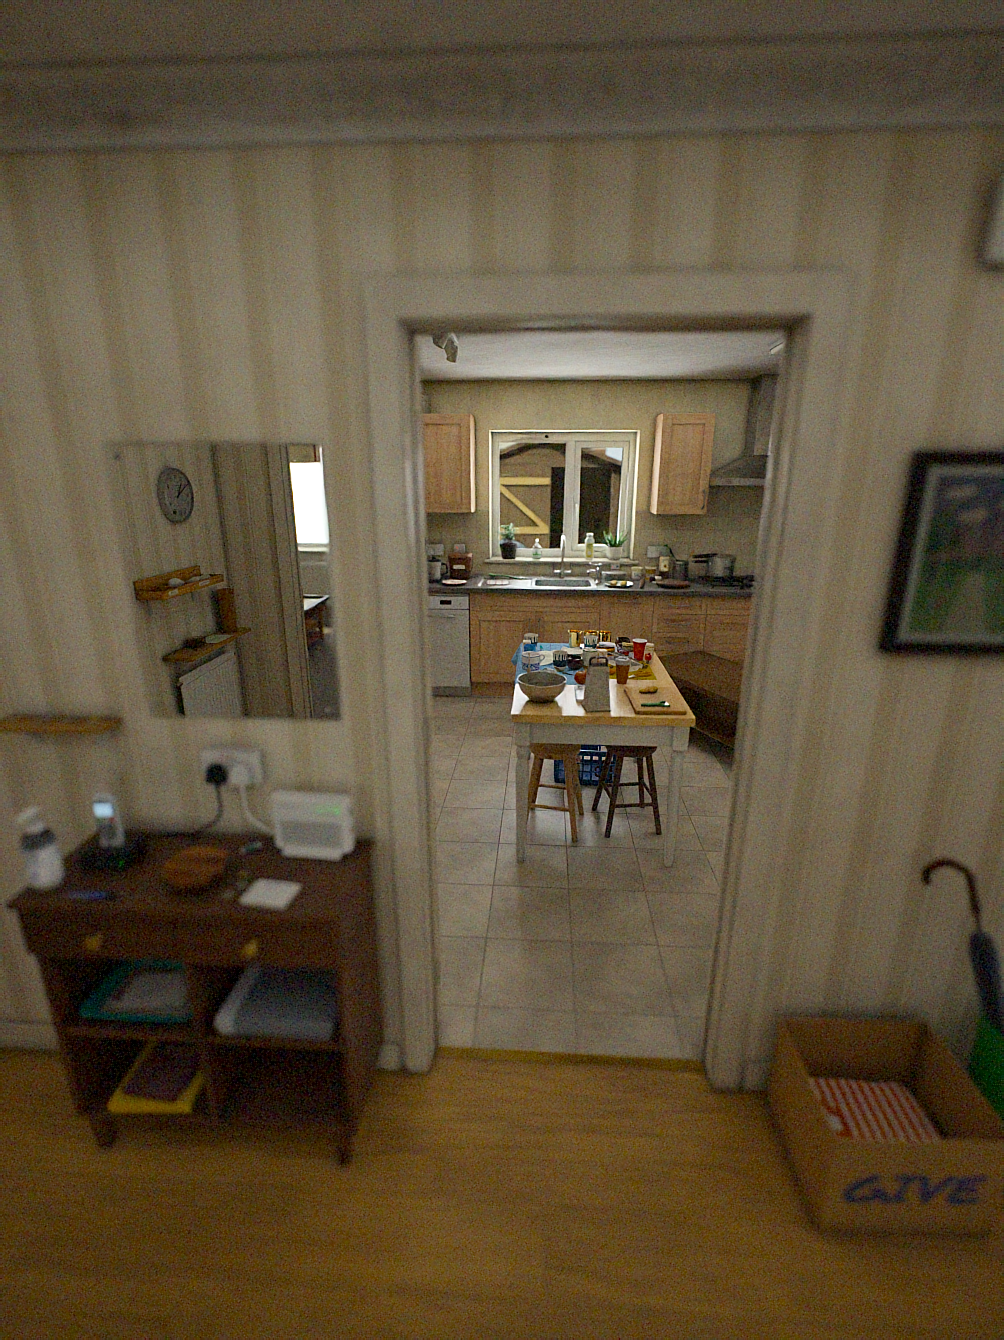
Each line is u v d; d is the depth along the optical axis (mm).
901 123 1168
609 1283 1399
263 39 1082
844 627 1448
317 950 1407
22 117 1233
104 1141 1665
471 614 4862
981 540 1356
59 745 1660
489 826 3223
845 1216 1477
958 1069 1585
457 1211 1534
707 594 4672
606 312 1279
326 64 1134
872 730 1515
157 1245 1464
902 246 1229
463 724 4547
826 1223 1485
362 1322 1333
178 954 1436
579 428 4972
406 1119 1753
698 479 4732
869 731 1517
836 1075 1772
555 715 2673
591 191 1233
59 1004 1543
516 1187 1587
